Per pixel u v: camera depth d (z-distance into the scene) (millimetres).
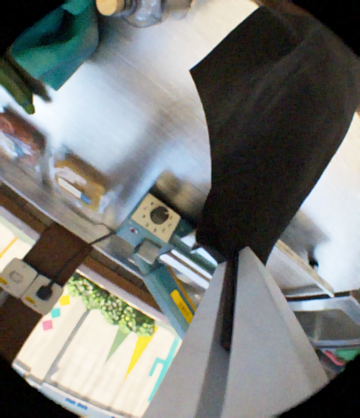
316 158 81
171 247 382
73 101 297
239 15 152
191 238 349
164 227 358
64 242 570
